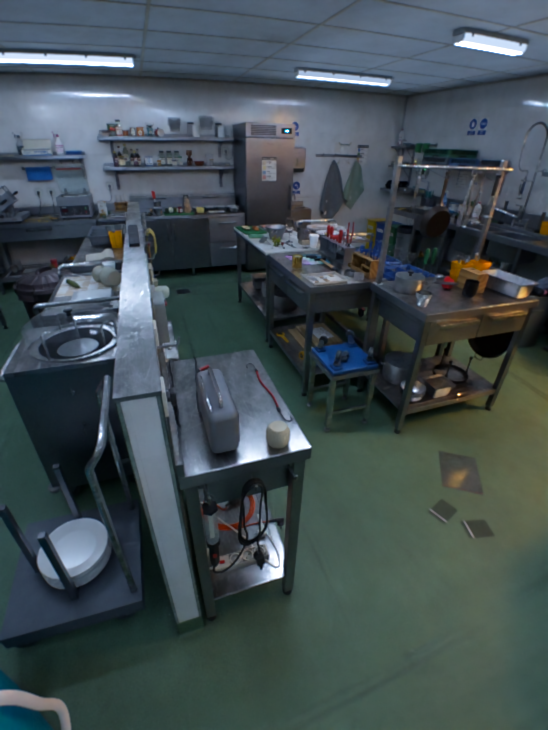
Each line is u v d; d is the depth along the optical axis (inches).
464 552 68.40
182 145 200.04
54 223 175.68
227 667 52.34
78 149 185.61
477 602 60.46
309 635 56.21
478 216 179.86
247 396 51.79
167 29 107.33
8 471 83.63
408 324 88.10
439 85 186.19
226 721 46.95
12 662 51.68
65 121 177.98
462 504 77.99
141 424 33.78
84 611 51.65
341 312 169.28
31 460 86.83
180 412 48.43
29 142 173.56
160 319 59.61
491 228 173.56
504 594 61.54
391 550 68.79
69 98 173.92
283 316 139.76
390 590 62.32
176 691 49.66
